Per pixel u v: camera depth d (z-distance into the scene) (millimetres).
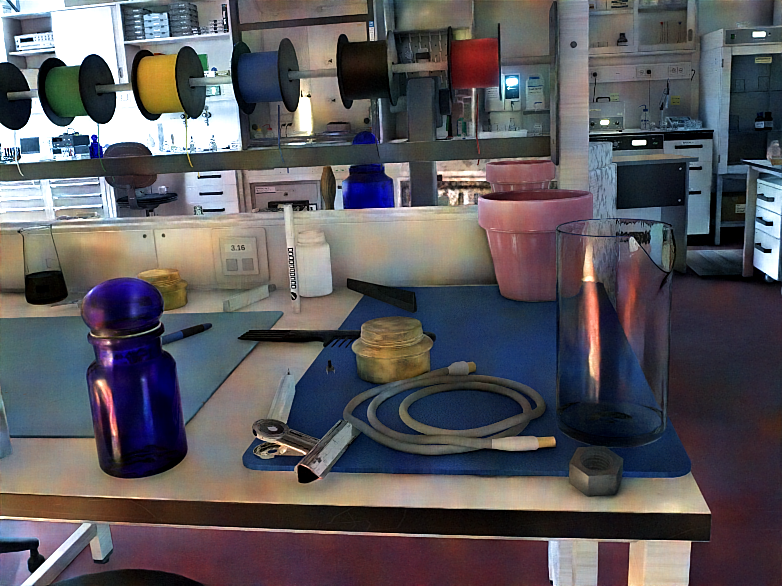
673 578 489
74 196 6515
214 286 1107
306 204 1739
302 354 787
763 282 4648
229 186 6289
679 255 5014
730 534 1993
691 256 5501
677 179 4843
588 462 489
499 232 909
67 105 1112
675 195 4866
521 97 6500
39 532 2190
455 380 666
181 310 1000
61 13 6713
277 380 713
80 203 6556
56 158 6468
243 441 581
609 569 1878
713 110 5762
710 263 5239
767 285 4570
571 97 996
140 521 504
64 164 1221
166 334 878
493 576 1879
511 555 1964
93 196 6488
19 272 1147
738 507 2122
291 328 886
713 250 5672
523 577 1868
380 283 1069
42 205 6614
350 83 1039
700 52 6116
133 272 1119
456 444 527
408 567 1938
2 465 558
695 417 2744
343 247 1062
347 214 1122
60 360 800
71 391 703
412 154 1135
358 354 674
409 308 910
